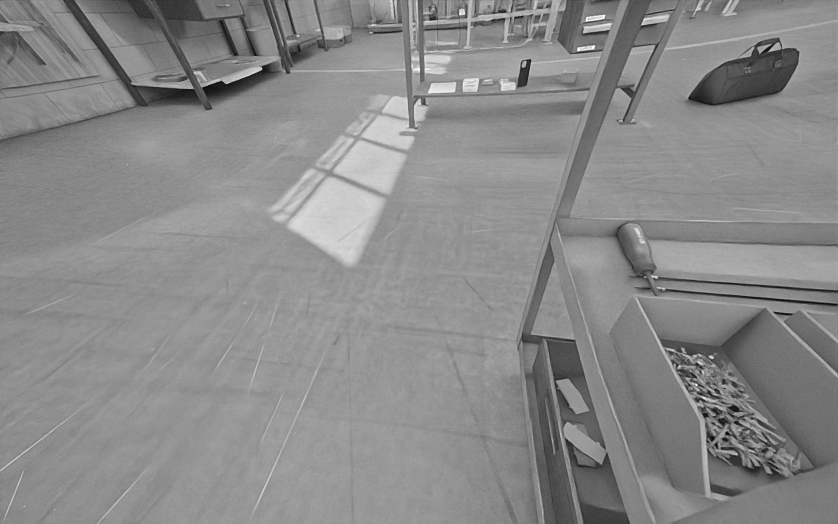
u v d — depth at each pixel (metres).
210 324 1.069
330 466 0.732
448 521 0.651
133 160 2.164
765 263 0.488
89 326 1.102
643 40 1.907
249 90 3.584
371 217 1.512
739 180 1.540
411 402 0.826
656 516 0.280
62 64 2.683
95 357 1.008
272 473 0.733
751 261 0.492
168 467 0.765
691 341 0.388
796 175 1.531
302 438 0.780
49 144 2.379
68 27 2.742
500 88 2.408
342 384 0.875
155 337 1.046
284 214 1.577
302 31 5.730
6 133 2.448
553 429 0.644
